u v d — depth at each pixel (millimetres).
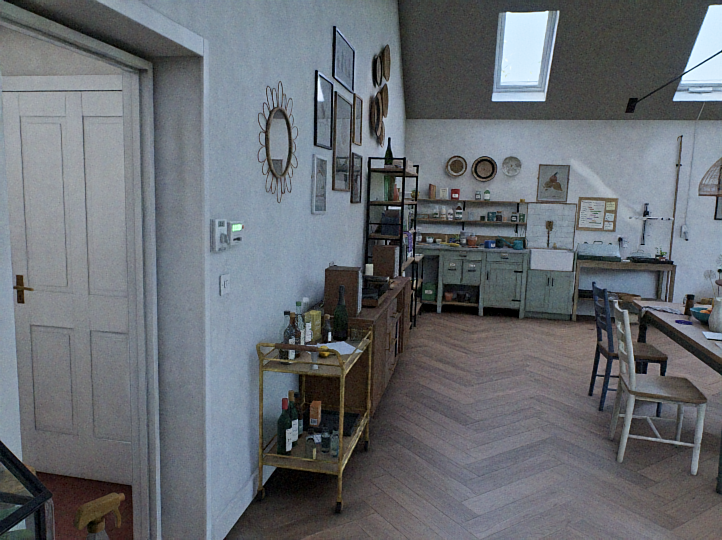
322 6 3551
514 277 7223
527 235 7675
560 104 7231
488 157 7613
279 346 2556
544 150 7502
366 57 4964
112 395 2852
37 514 860
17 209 2825
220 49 2215
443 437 3607
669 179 7236
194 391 2246
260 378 2692
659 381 3445
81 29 1770
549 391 4539
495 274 7267
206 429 2253
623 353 3357
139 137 2079
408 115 7765
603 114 7243
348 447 2836
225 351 2423
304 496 2854
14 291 2890
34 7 1565
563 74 6893
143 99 2069
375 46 5342
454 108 7549
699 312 3719
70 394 2904
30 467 1106
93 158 2704
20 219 2828
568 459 3354
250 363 2711
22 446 3005
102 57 1851
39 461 2995
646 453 3467
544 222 7608
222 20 2218
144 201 2120
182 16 1925
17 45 2726
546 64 7033
